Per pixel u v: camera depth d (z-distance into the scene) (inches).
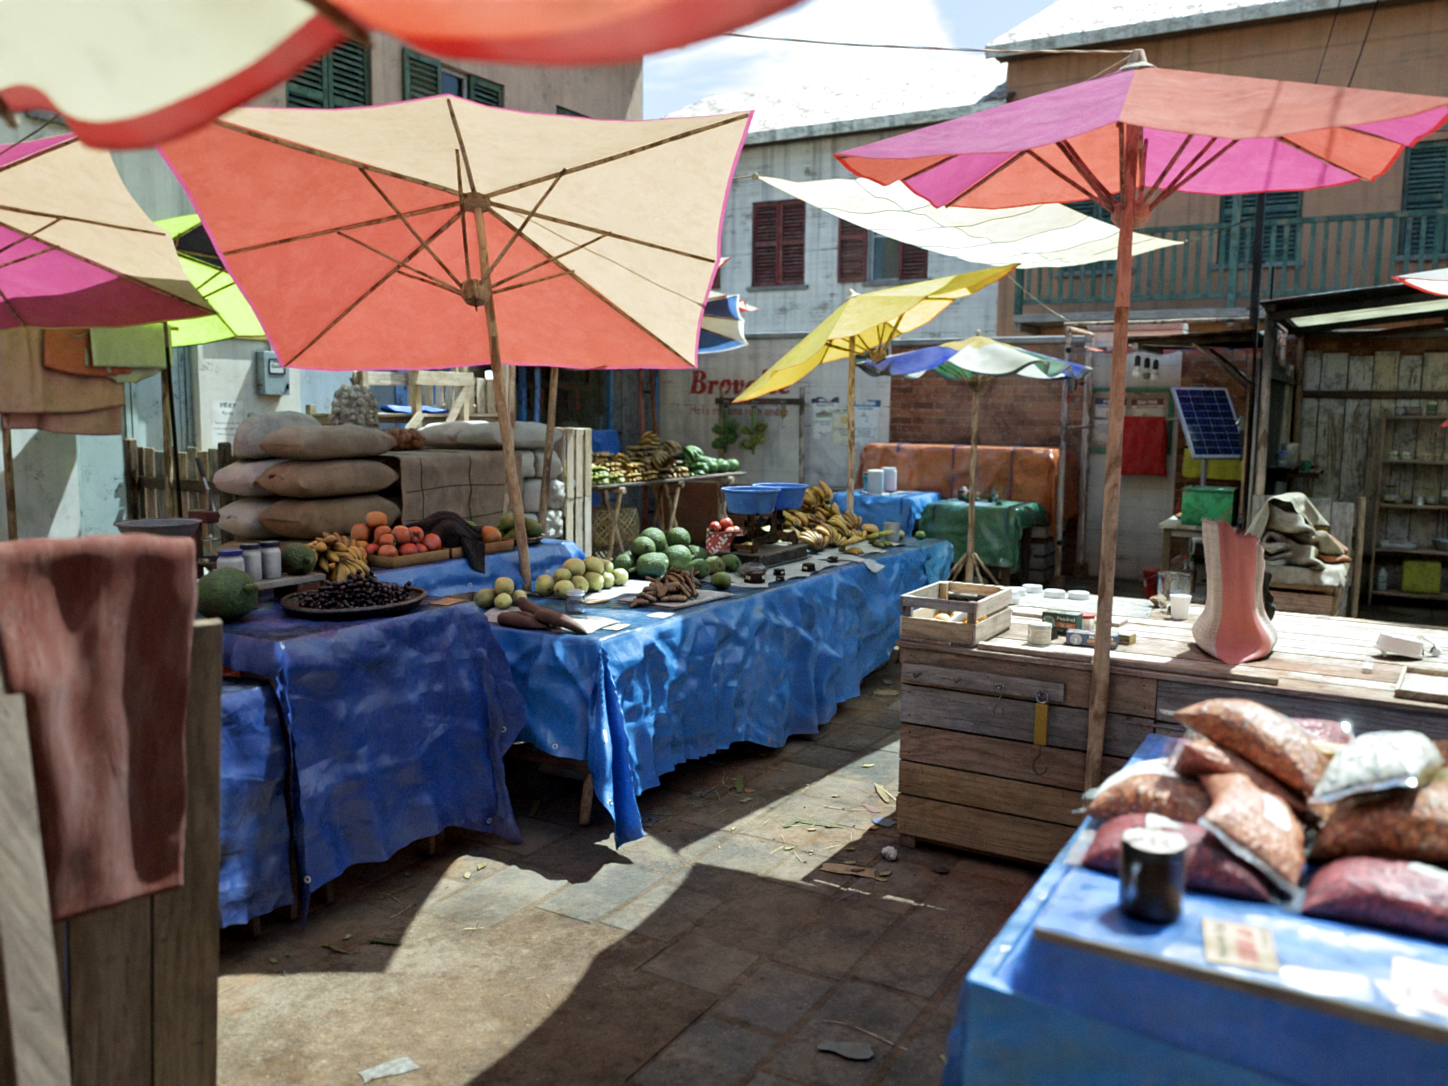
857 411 464.39
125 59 42.88
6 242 219.09
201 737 77.00
